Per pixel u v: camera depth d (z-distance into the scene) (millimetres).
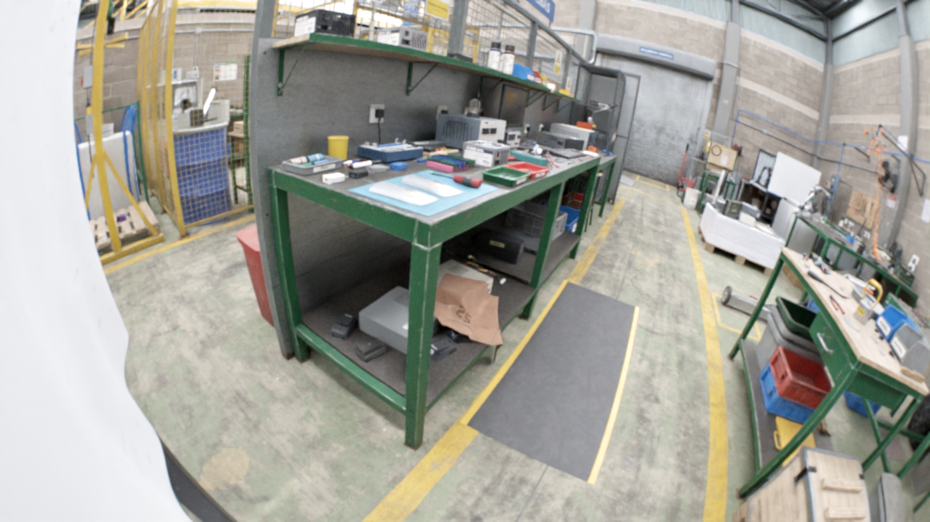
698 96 6511
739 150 6177
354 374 1162
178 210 2175
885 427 591
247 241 1376
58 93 110
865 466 406
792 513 446
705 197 5380
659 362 1682
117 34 2187
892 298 841
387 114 1463
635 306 2207
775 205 6159
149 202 2650
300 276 1352
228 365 1301
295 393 1263
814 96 4505
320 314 1431
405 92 1503
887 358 430
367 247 1671
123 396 145
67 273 108
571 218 3426
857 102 2858
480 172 1228
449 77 1735
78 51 1734
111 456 56
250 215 2857
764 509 601
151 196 3071
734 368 1620
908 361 340
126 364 1073
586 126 3485
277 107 995
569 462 1109
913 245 1403
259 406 1155
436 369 1240
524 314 1957
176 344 1309
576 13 7435
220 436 970
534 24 2380
